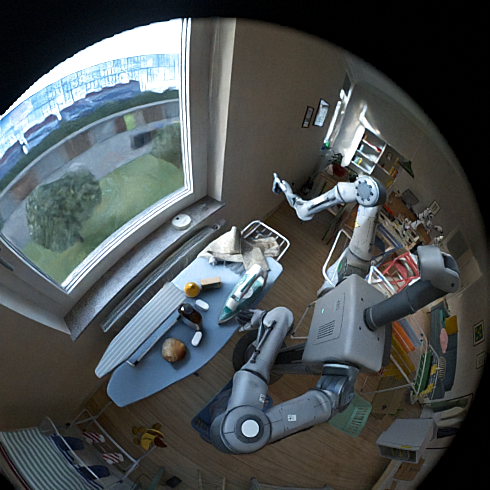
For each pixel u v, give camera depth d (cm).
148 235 96.7
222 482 98.8
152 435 115.1
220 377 144.0
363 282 38.6
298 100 66.0
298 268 192.0
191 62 21.7
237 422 22.1
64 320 73.6
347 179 179.8
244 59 21.6
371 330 32.9
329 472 93.0
